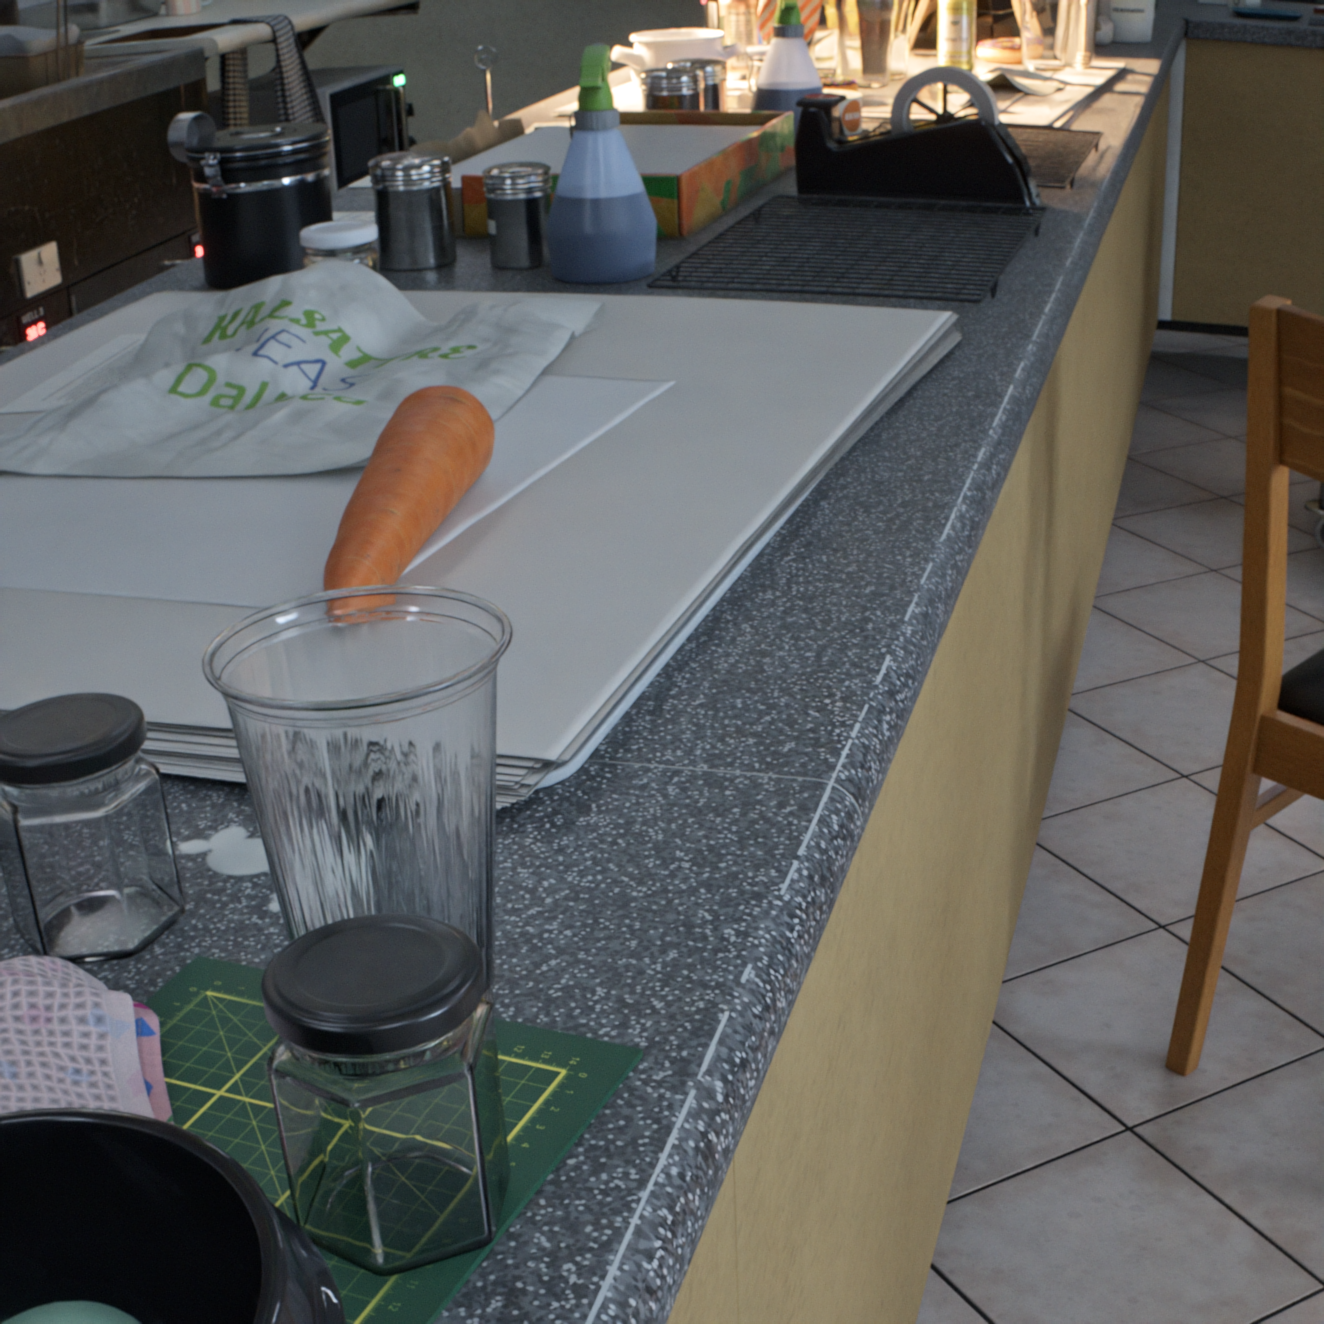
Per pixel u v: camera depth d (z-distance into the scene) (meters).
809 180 1.852
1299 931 2.419
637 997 0.685
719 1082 0.651
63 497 1.117
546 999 0.685
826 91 2.291
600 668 0.873
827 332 1.364
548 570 0.976
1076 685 3.024
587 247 1.564
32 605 0.972
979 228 1.766
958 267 1.621
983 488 1.143
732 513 1.040
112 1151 0.495
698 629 0.952
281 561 1.003
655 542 1.004
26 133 2.997
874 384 1.247
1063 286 1.575
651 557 0.987
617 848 0.772
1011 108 2.424
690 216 1.732
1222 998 2.299
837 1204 1.072
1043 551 1.858
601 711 0.838
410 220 1.636
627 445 1.146
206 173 1.575
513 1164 0.605
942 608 1.001
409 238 1.646
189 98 3.495
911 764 1.147
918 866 1.229
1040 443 1.717
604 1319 0.556
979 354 1.375
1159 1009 2.282
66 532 1.064
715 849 0.770
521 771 0.799
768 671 0.908
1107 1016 2.272
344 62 5.670
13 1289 0.516
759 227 1.700
